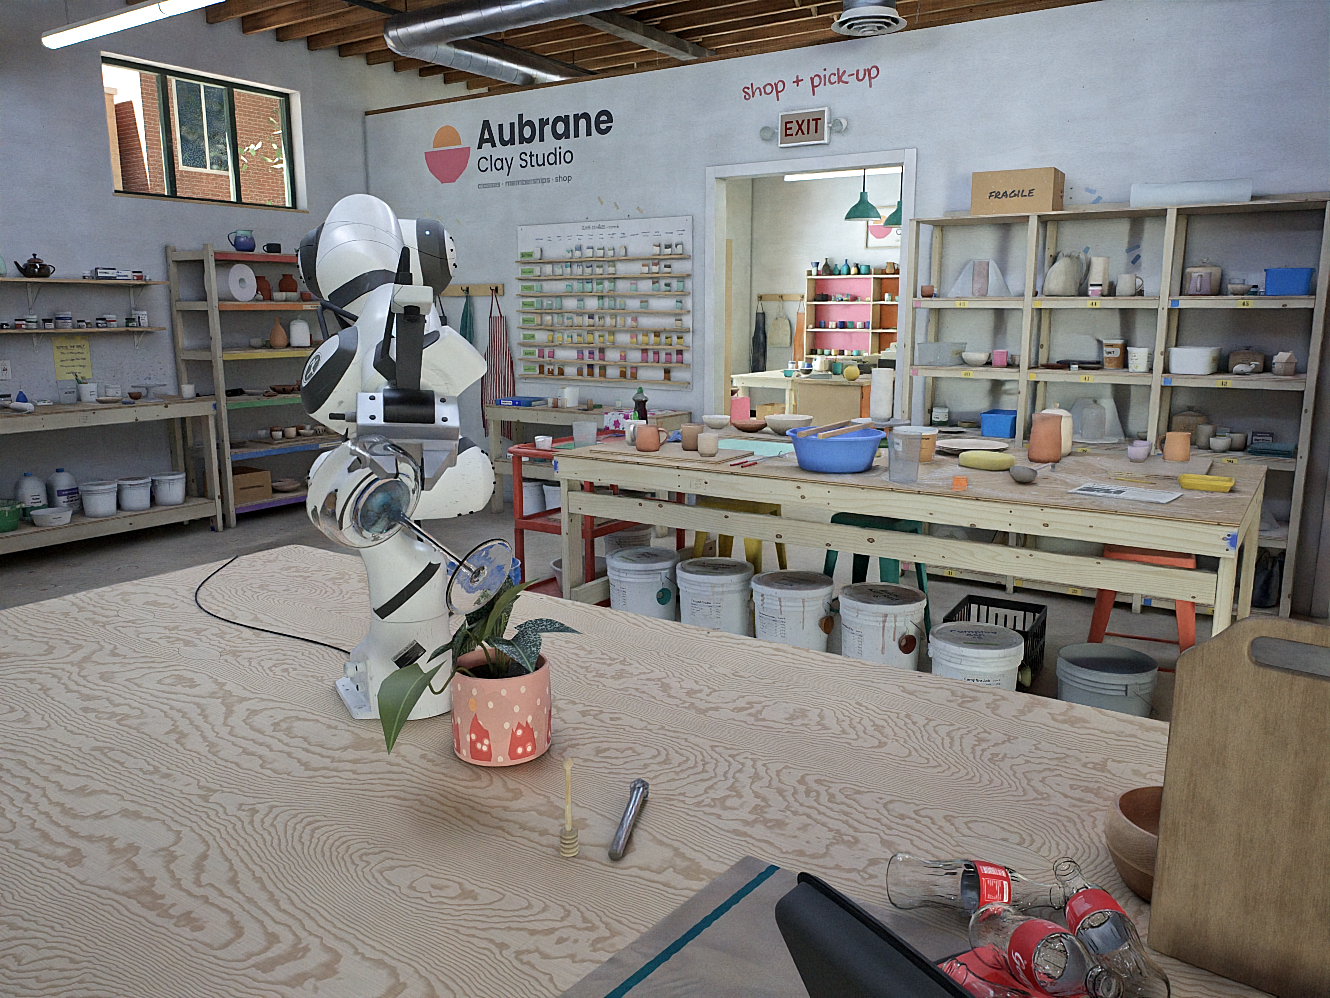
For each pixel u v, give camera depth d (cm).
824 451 352.1
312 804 118.9
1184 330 503.9
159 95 683.1
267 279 747.2
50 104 612.3
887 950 64.4
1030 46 523.2
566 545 415.2
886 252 1240.5
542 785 123.6
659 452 396.1
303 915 97.2
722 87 624.8
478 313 767.8
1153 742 135.7
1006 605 425.3
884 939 64.9
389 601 140.8
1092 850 108.8
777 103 606.1
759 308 1349.5
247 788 122.8
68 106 620.9
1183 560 356.5
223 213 712.9
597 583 427.7
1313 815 81.8
